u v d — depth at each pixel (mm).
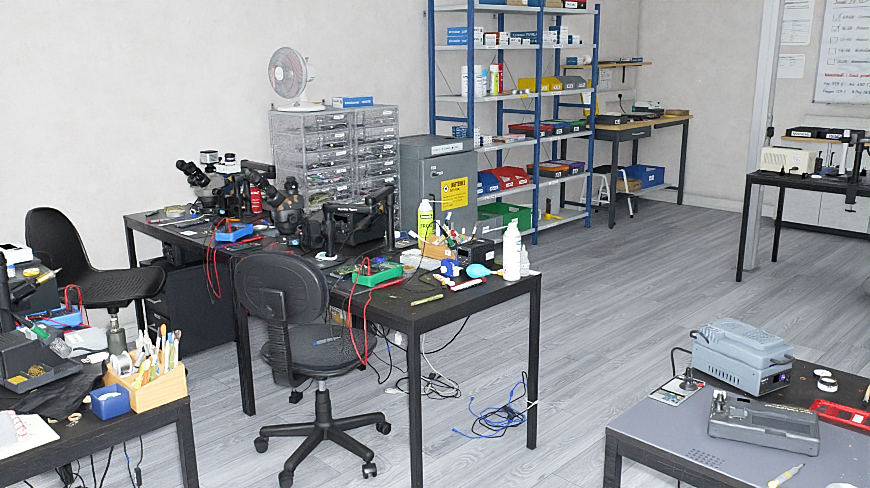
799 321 4179
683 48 7010
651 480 2671
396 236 3222
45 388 1798
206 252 3159
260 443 2865
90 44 3617
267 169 3448
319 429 2810
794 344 3861
